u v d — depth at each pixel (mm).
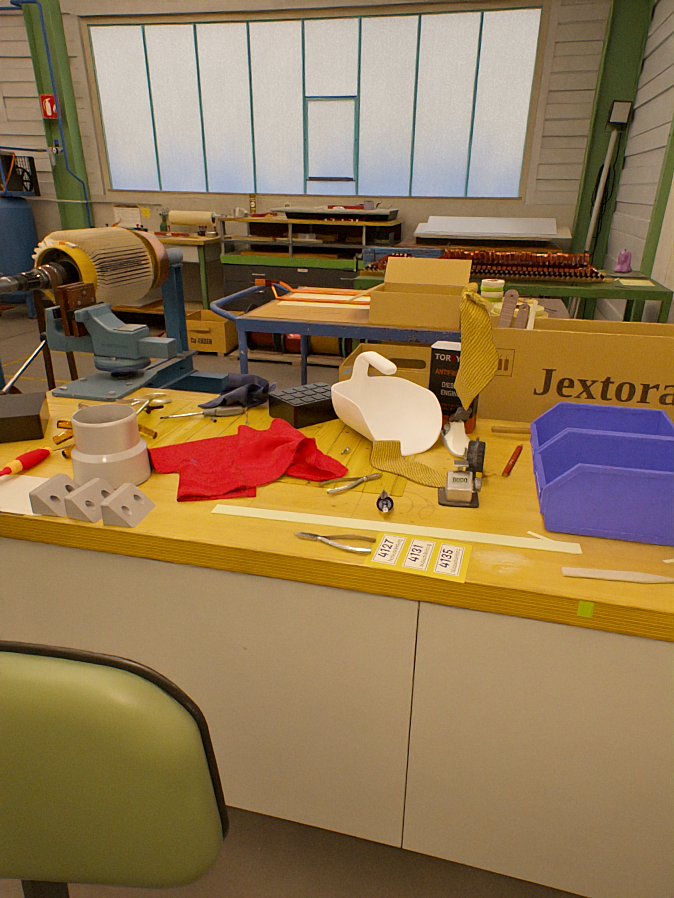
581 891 1103
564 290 3006
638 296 2942
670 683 899
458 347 1342
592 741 972
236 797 1231
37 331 6030
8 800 537
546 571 887
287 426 1350
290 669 1066
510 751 1020
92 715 484
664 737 938
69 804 534
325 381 4646
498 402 1534
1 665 491
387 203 5811
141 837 553
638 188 4399
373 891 1294
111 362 1649
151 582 1063
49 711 484
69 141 6211
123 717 486
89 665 502
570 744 985
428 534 972
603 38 4975
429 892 1294
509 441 1344
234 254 5653
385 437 1341
